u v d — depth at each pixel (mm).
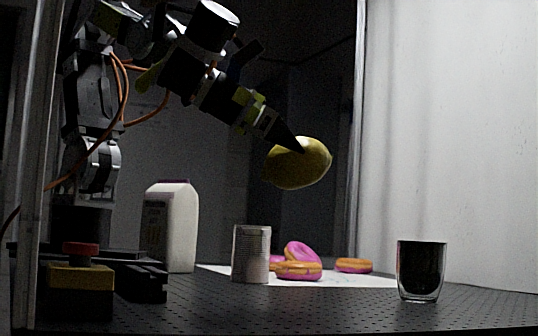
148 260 988
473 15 1565
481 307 1005
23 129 1616
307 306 923
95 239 993
